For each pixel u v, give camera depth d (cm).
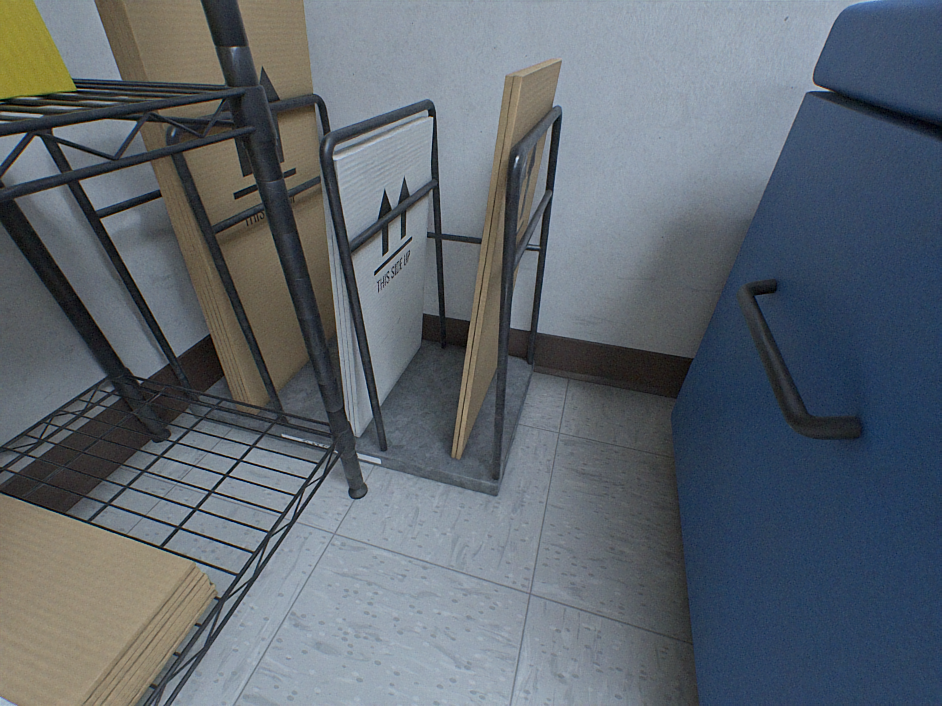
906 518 23.3
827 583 28.5
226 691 49.1
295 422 77.8
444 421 78.2
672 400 87.9
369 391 63.8
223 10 31.0
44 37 28.8
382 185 56.5
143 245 72.5
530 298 85.5
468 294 89.2
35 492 63.3
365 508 67.8
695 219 68.1
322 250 85.5
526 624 54.8
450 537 64.1
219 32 31.7
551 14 58.0
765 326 38.7
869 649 24.1
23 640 34.0
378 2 62.9
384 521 66.1
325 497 69.4
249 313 69.8
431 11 61.7
